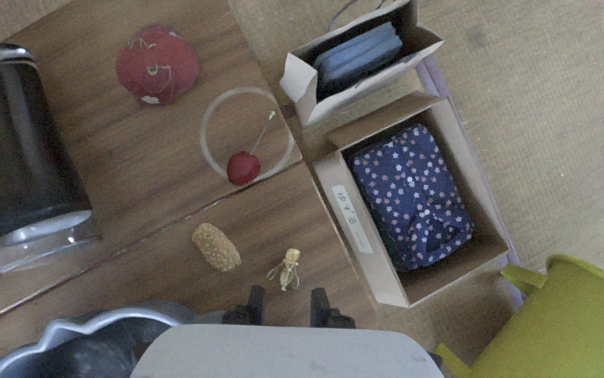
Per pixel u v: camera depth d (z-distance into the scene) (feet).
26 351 0.787
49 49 1.066
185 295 1.130
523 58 3.523
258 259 1.139
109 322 0.872
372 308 1.171
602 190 3.647
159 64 0.966
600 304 2.502
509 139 3.549
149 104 1.045
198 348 0.450
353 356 0.442
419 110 2.711
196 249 1.126
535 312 2.799
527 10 3.505
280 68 3.379
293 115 3.432
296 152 1.130
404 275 3.336
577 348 2.466
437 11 3.444
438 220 2.943
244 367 0.401
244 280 1.140
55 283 1.104
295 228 1.142
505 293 3.622
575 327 2.526
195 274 1.129
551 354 2.533
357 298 1.164
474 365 2.978
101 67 1.080
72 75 1.076
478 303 3.608
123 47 1.000
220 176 1.119
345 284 1.160
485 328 3.626
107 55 1.080
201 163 1.114
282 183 1.133
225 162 1.118
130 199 1.105
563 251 3.645
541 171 3.587
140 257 1.116
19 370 0.874
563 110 3.576
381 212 2.930
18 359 0.823
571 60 3.560
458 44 3.472
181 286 1.128
